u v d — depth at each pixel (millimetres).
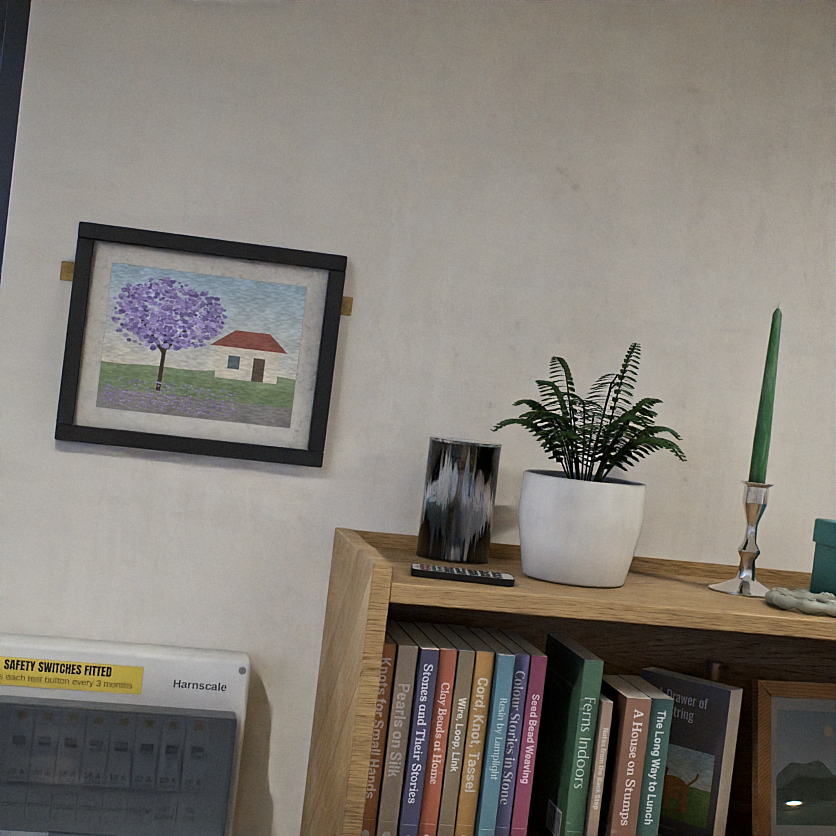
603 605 1838
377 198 2105
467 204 2127
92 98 2034
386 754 1846
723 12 2176
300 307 2083
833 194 2217
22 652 1985
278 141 2079
